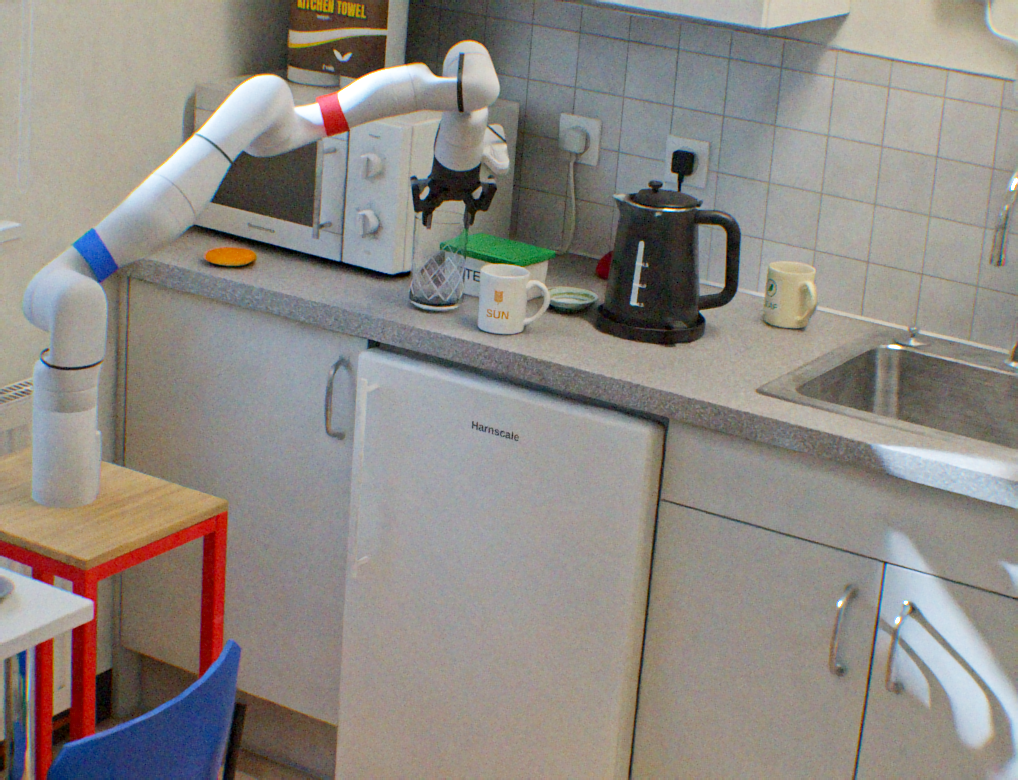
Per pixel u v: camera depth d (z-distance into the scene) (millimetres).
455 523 3682
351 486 3782
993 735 3300
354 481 3772
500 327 3625
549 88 4121
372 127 3827
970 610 3277
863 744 3419
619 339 3661
